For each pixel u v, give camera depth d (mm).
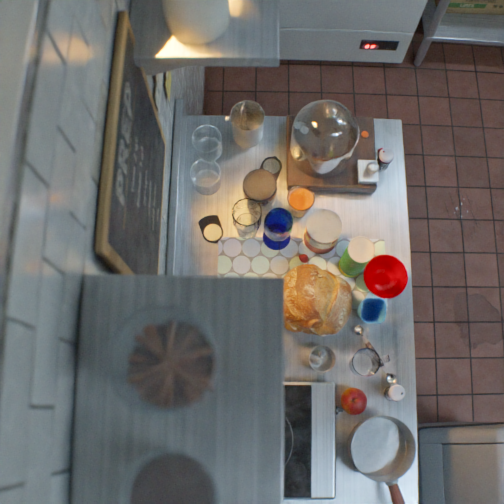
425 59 2832
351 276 1614
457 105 2770
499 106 2771
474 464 1617
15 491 544
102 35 851
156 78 1295
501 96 2785
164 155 1387
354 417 1546
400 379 1571
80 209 772
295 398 1495
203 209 1687
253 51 999
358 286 1630
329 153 1682
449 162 2696
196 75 2261
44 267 637
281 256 1651
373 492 1498
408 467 1440
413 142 2719
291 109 2758
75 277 754
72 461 721
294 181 1661
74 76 723
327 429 1479
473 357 2475
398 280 1607
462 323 2511
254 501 710
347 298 1553
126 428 731
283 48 2671
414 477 1507
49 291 654
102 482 714
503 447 1572
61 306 700
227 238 1663
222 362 752
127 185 982
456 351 2482
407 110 2760
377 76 2805
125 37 931
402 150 1734
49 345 654
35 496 596
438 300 2536
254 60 1005
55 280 674
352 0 2325
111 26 901
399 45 2618
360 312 1523
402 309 1618
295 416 1484
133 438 728
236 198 1696
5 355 530
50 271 657
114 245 896
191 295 773
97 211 858
